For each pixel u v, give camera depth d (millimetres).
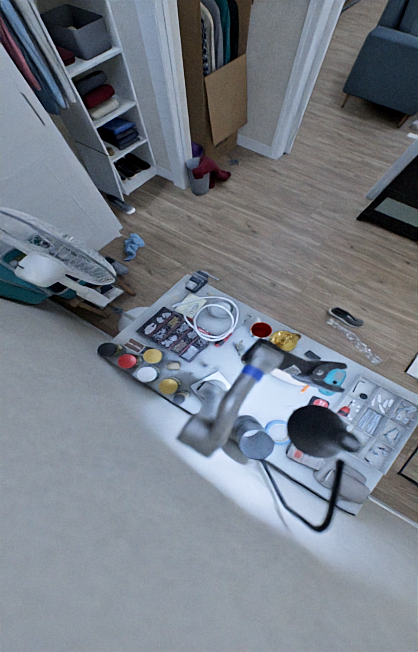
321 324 1693
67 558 199
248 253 1880
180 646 184
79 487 276
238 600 251
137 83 1435
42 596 167
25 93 958
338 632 285
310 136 2318
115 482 317
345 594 363
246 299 1752
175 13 1098
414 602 460
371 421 809
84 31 1152
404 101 2129
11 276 1176
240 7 1401
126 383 793
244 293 1767
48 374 521
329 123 2381
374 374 868
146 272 1819
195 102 1661
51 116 1525
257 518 433
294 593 306
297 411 443
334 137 2316
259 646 218
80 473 297
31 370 494
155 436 524
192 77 1520
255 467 707
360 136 2323
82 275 736
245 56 1588
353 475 735
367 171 2174
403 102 2138
